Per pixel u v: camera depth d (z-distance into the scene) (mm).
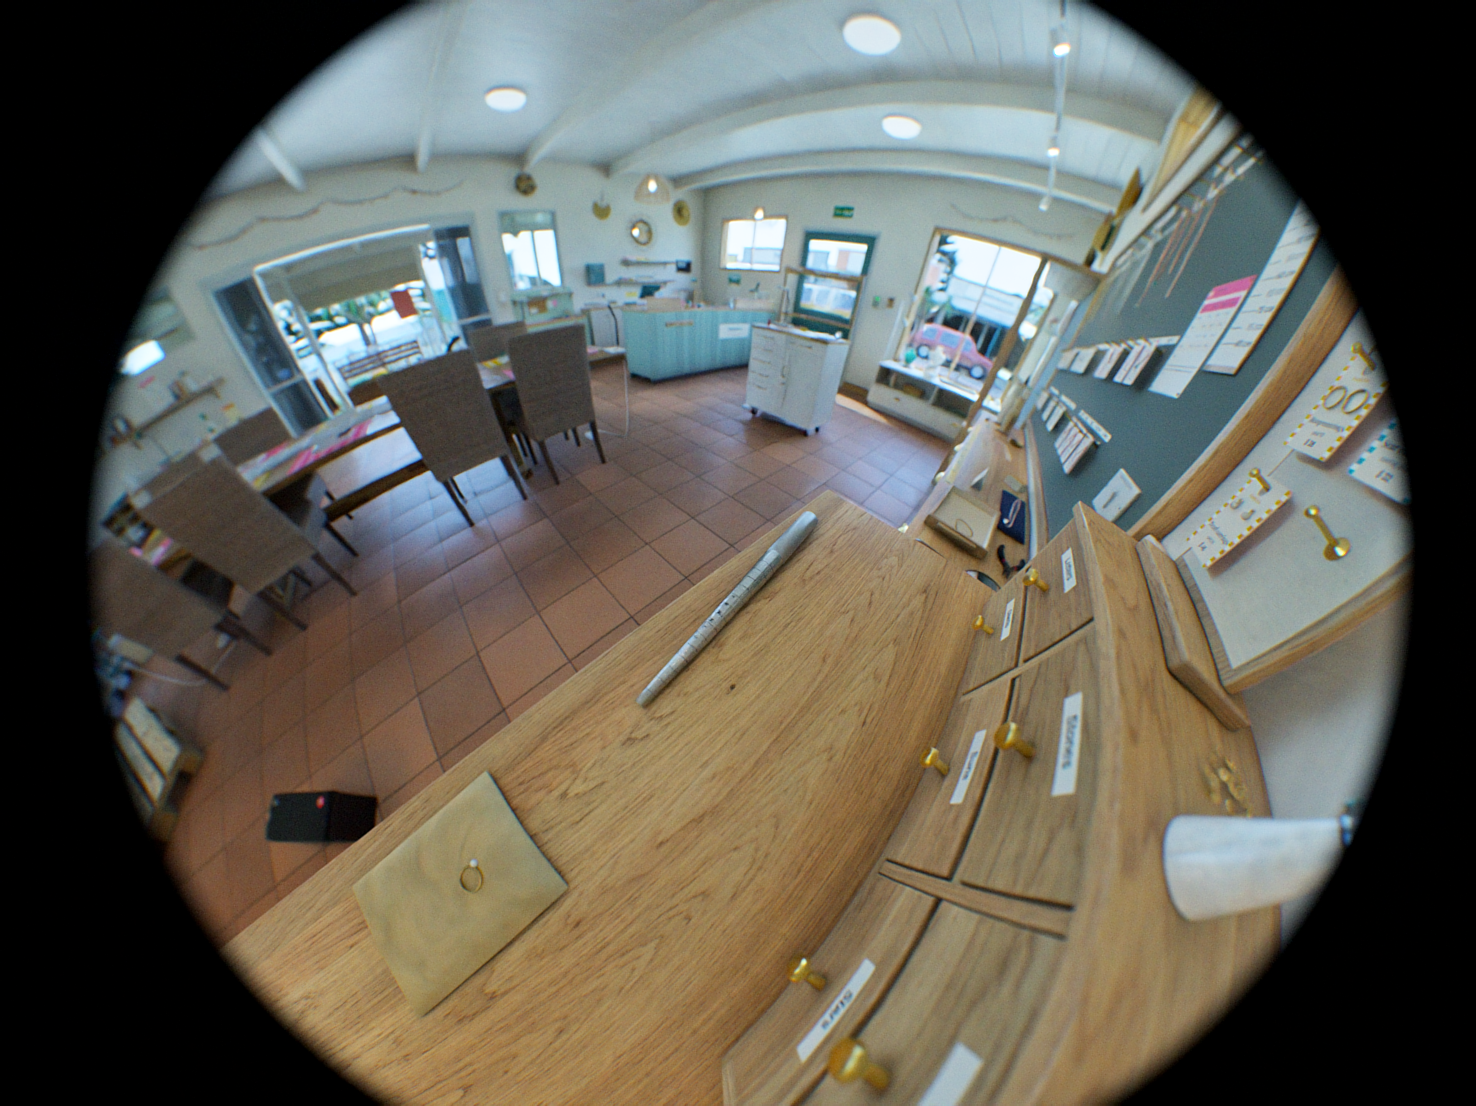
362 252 1884
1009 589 290
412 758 725
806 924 136
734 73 881
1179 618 104
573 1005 83
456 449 1269
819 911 142
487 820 143
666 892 144
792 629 298
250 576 598
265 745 493
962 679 271
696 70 846
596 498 1819
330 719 690
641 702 225
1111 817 56
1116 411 418
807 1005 84
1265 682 68
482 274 2333
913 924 93
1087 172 819
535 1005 77
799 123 1441
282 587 919
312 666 790
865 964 89
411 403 943
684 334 3253
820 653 282
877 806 193
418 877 103
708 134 1584
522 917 110
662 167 2485
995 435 1295
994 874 84
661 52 608
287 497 927
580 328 1354
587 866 147
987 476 902
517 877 124
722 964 115
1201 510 174
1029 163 1057
